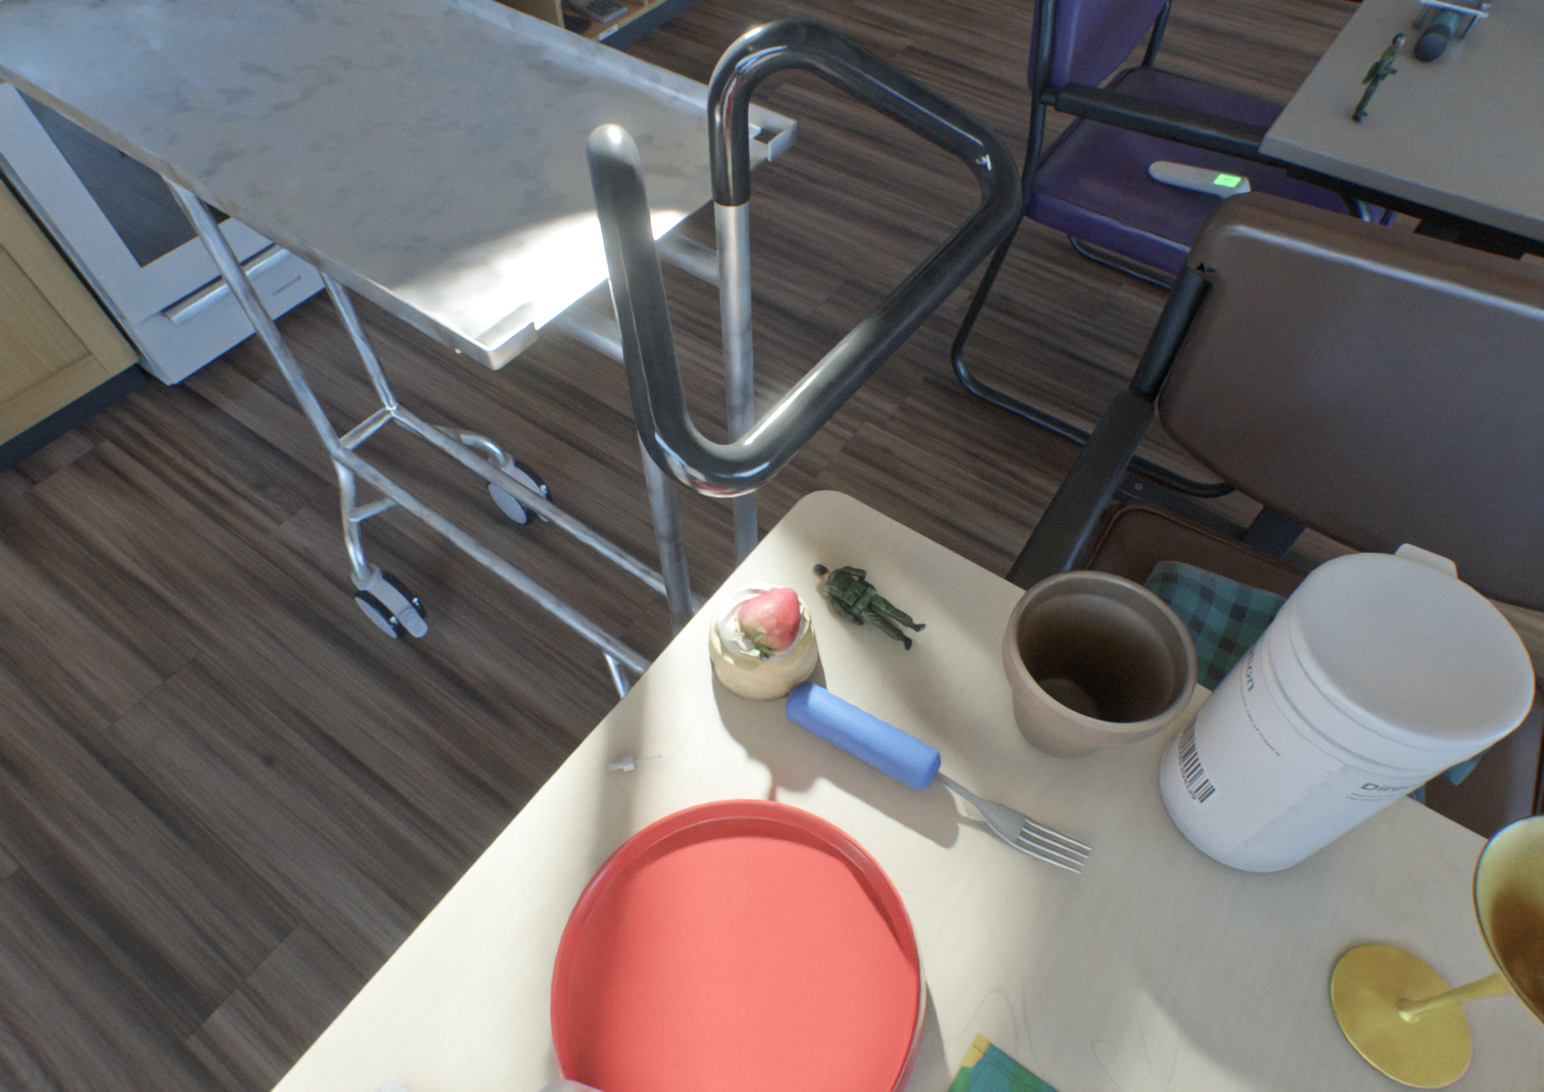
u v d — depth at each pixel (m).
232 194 0.715
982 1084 0.509
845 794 0.607
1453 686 0.426
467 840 1.333
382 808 1.361
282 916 1.272
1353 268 0.785
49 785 1.384
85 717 1.448
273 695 1.469
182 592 1.584
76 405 1.789
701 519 1.672
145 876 1.305
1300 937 0.553
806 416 0.529
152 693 1.472
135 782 1.385
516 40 0.855
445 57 0.837
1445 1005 0.490
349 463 1.393
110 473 1.740
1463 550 0.885
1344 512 0.926
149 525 1.668
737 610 0.633
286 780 1.386
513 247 0.675
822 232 2.163
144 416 1.826
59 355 1.659
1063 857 0.575
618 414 1.824
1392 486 0.883
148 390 1.868
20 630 1.541
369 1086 0.510
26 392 1.638
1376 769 0.442
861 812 0.600
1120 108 1.286
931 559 0.716
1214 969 0.543
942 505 1.689
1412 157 1.070
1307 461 0.914
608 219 0.493
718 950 0.545
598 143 0.503
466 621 1.548
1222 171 1.507
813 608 0.690
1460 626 0.444
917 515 1.675
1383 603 0.452
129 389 1.857
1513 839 0.421
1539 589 0.869
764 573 0.709
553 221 0.693
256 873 1.306
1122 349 1.929
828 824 0.576
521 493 1.356
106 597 1.578
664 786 0.610
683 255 0.744
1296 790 0.484
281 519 1.675
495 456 1.568
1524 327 0.746
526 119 0.776
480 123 0.773
